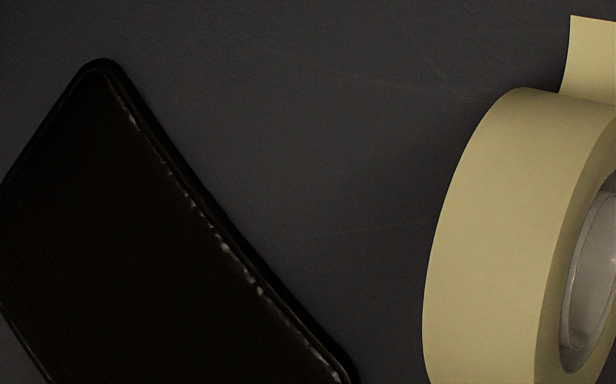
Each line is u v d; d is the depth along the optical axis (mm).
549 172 177
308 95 251
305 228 260
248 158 264
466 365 185
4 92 299
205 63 263
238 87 260
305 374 264
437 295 182
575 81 217
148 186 274
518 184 178
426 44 234
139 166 274
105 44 277
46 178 291
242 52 257
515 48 224
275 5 250
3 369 328
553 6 218
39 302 306
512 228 176
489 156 182
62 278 298
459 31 229
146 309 284
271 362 268
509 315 176
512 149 182
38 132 290
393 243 249
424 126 238
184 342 281
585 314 207
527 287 174
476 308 179
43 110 293
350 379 259
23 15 289
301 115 253
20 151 302
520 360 178
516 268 175
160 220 275
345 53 244
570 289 185
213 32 260
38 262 302
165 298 280
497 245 177
